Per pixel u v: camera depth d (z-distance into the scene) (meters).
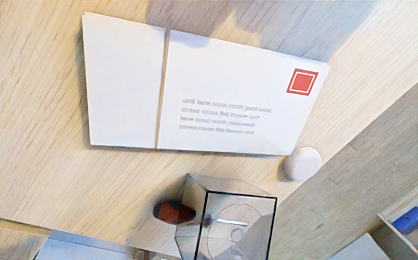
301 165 0.276
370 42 0.225
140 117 0.199
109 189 0.249
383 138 1.435
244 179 0.288
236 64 0.193
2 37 0.160
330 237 1.977
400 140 1.483
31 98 0.184
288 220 1.688
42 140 0.204
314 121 0.263
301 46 0.211
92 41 0.161
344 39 0.217
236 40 0.195
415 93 1.289
